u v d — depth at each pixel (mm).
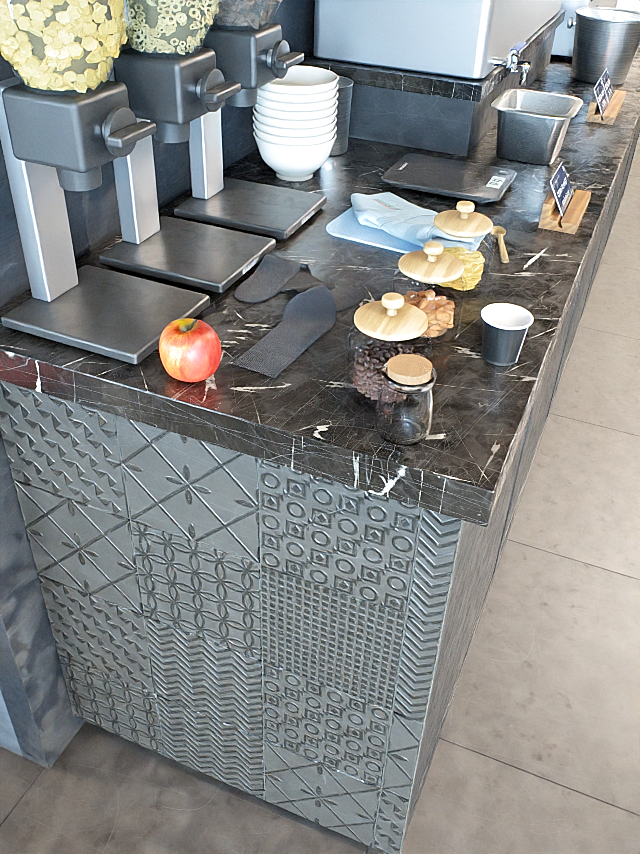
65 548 1201
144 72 992
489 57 1541
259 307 1070
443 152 1622
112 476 1060
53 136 851
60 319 986
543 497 2145
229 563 1063
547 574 1920
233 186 1372
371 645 1039
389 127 1638
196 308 1028
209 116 1254
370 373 872
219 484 985
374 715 1121
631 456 2303
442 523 875
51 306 1011
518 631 1779
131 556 1143
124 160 1096
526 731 1580
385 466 823
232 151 1516
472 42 1504
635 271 3303
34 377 967
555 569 1934
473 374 956
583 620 1811
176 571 1121
